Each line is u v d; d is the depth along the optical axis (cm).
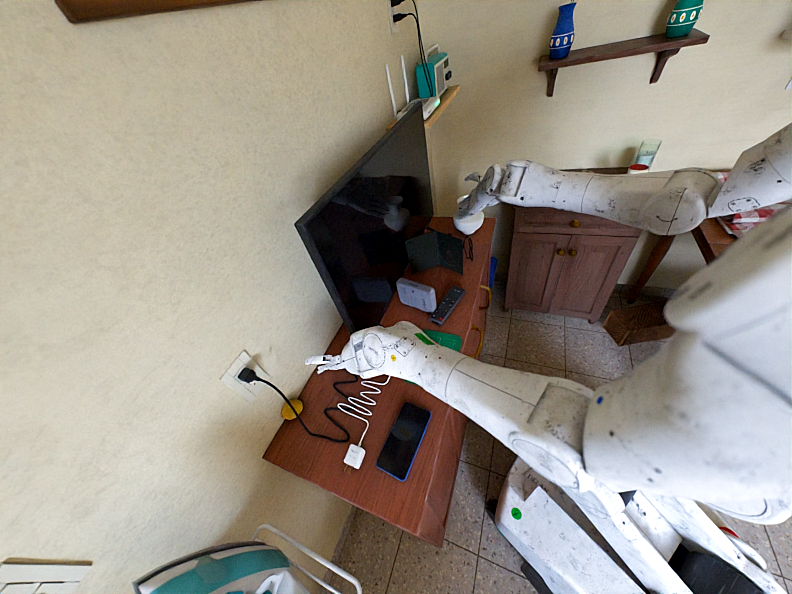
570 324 168.7
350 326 70.9
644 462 20.4
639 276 157.3
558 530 81.5
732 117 107.3
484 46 118.6
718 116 108.5
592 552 77.1
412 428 66.2
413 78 123.0
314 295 80.8
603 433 23.5
